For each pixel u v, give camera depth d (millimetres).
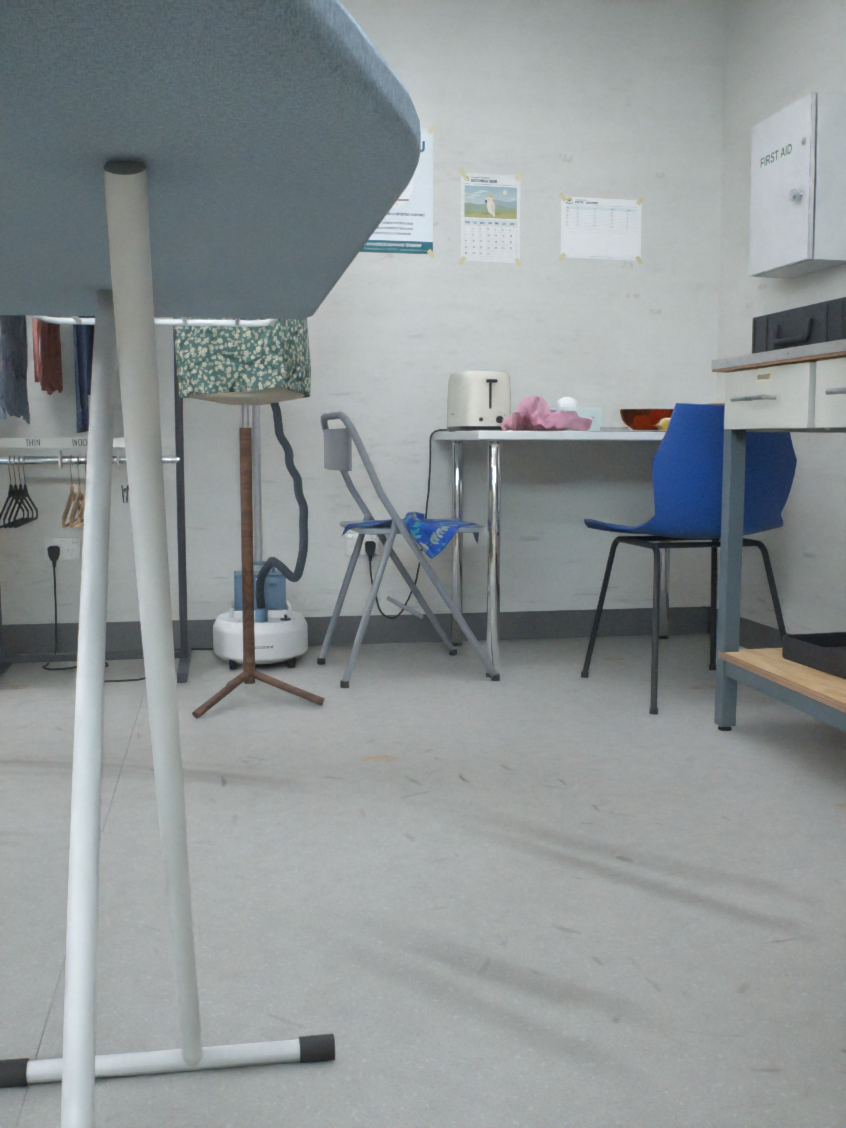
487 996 1395
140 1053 1210
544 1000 1384
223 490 3707
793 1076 1208
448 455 3832
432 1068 1230
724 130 3858
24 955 1495
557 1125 1124
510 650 3734
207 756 2466
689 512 2876
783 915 1632
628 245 3861
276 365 2715
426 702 2987
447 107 3694
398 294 3737
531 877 1783
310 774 2336
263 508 3738
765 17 3536
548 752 2507
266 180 612
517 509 3899
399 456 3802
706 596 4068
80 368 3080
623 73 3788
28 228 745
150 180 610
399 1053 1261
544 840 1950
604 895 1710
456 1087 1193
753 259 3363
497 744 2573
